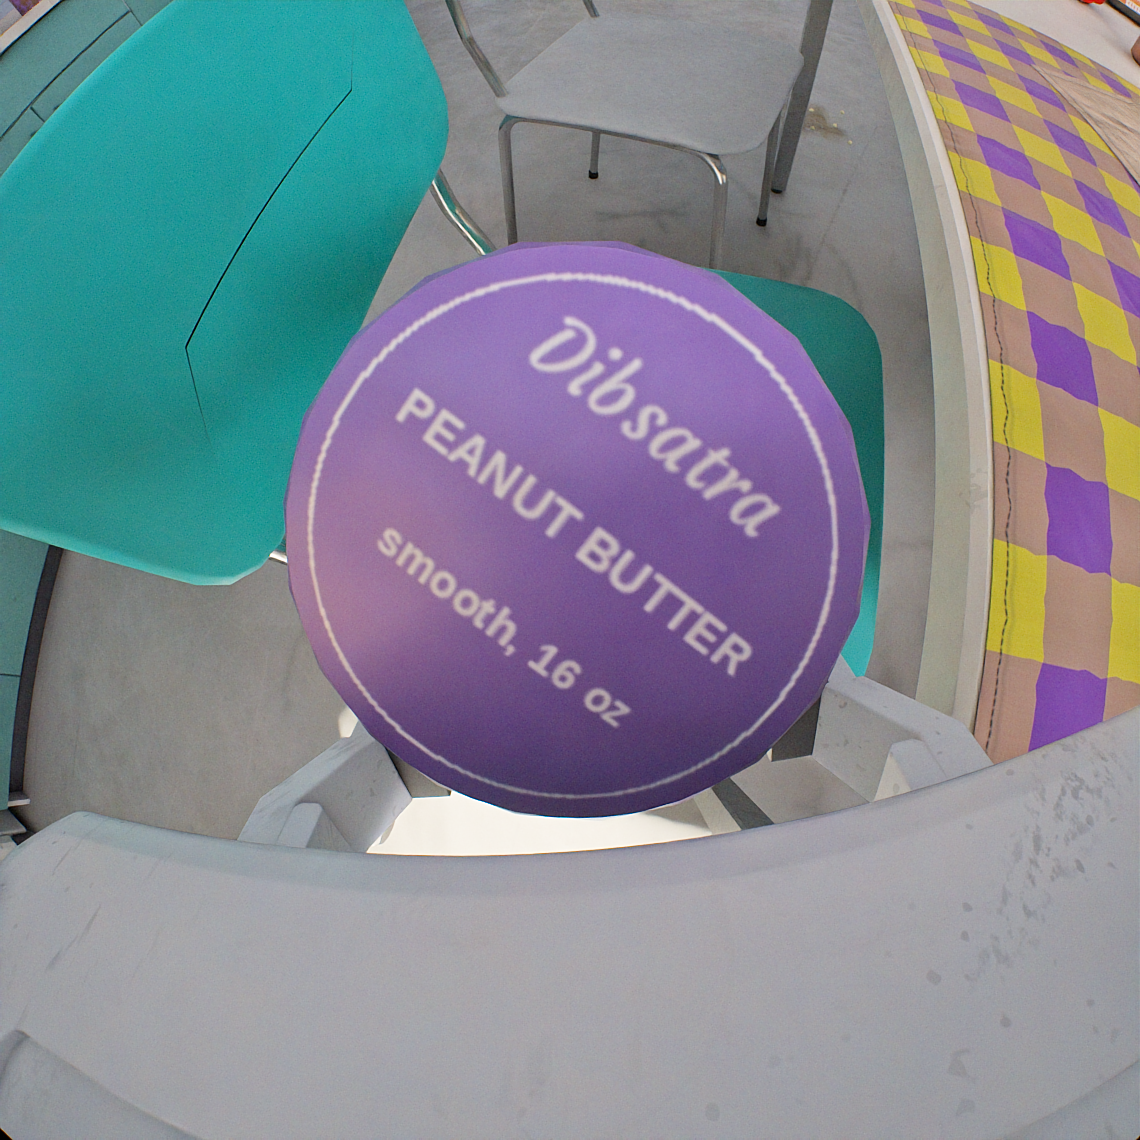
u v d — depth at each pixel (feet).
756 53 1.926
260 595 3.083
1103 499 0.390
